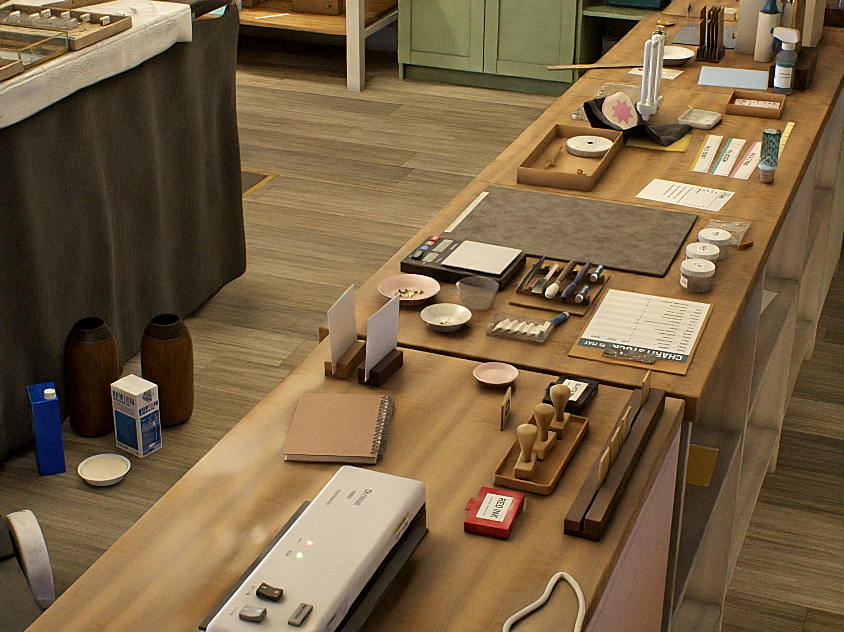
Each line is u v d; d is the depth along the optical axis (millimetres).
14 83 3098
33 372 3366
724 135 2796
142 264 3755
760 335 2901
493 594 1447
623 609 1636
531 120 5813
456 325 1976
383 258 4507
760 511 3220
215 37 3933
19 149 3168
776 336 2897
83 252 3478
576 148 2661
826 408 3656
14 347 3295
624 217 2377
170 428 3528
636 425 1708
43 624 1395
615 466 1623
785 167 2629
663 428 1755
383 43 6746
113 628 1391
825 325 4099
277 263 4462
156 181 3727
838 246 4246
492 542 1530
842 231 4309
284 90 6159
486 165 5311
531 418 1748
